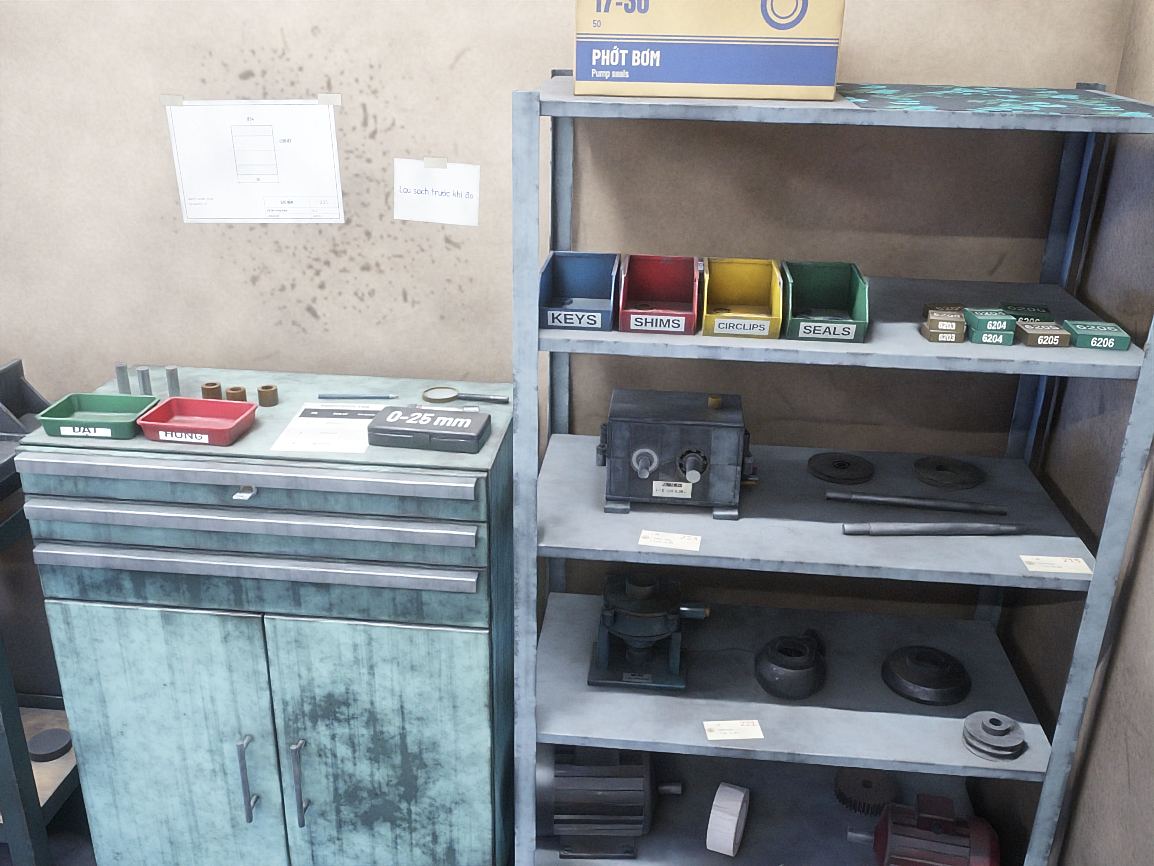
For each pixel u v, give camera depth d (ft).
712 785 6.968
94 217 6.341
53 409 5.612
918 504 5.570
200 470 5.264
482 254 6.197
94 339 6.646
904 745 5.549
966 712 5.817
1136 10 5.325
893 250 5.958
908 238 5.925
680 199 5.965
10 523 5.824
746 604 6.917
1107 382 5.428
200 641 5.759
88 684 5.948
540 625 7.132
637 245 6.088
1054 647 5.946
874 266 6.003
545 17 5.668
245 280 6.400
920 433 6.354
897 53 5.568
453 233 6.166
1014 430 6.195
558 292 5.333
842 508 5.593
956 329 4.764
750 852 6.427
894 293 5.588
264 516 5.377
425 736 5.857
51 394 6.824
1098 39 5.450
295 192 6.156
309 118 5.986
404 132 5.972
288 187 6.148
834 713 5.787
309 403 6.040
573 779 6.264
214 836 6.293
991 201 5.806
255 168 6.125
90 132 6.146
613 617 5.799
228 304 6.470
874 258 5.985
